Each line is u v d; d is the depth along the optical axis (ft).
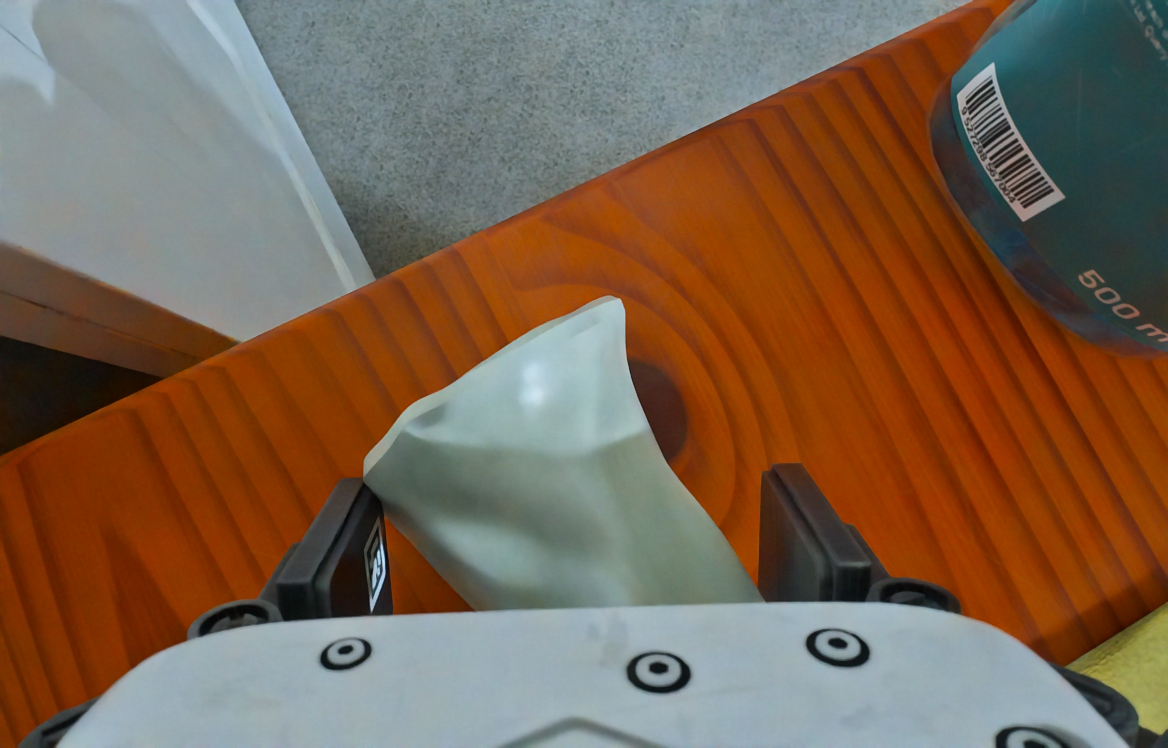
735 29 3.776
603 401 0.465
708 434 0.618
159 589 0.600
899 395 0.623
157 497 0.609
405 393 0.622
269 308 1.451
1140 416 0.622
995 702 0.246
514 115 3.708
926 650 0.269
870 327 0.631
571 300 0.633
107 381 1.962
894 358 0.628
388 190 3.653
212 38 2.648
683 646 0.272
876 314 0.633
